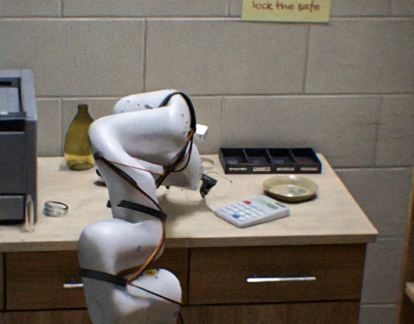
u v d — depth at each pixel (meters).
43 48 2.987
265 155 3.114
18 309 2.704
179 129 2.197
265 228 2.711
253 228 2.709
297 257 2.724
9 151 2.616
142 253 2.170
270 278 2.694
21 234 2.643
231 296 2.741
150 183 2.180
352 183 3.228
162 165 2.459
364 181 3.230
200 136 2.720
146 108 2.305
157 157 2.439
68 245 2.629
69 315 2.711
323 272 2.746
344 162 3.202
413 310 2.644
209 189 2.832
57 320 2.712
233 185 2.946
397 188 3.250
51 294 2.686
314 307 2.778
